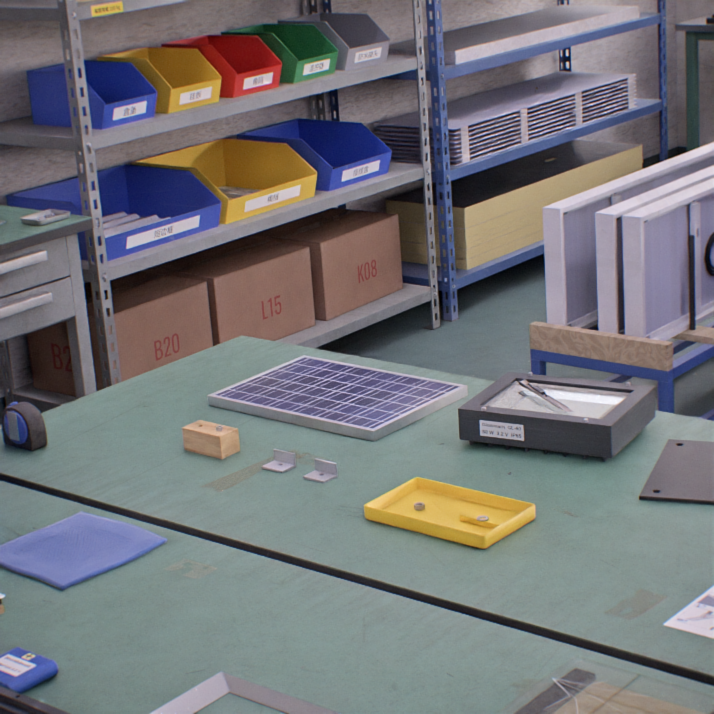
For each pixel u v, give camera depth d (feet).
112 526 7.661
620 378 16.329
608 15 21.234
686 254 15.197
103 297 15.282
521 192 20.373
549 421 8.092
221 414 9.065
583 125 21.058
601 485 7.762
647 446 8.185
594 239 15.489
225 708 6.046
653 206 14.656
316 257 17.968
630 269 14.519
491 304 19.974
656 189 15.276
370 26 18.169
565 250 15.142
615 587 6.751
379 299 18.808
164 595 6.973
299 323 17.815
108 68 15.913
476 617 6.681
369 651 6.381
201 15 17.999
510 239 20.337
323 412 8.821
